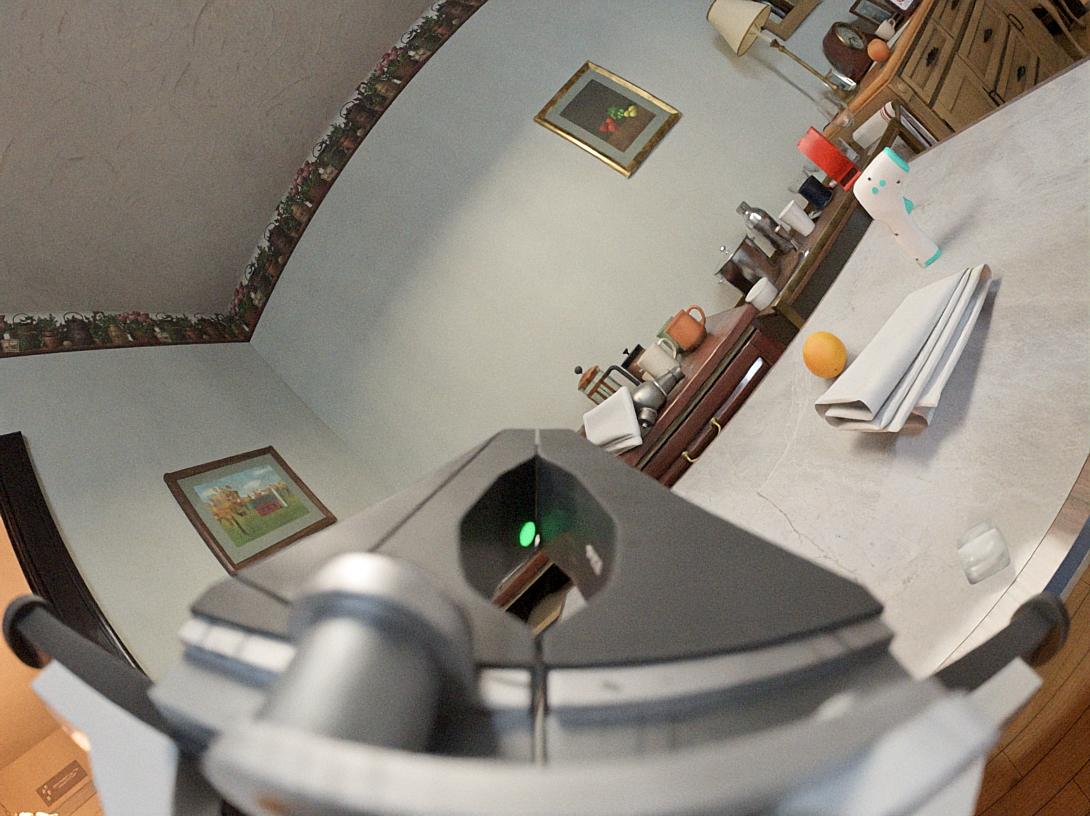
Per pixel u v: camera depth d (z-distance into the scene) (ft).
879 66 2.394
